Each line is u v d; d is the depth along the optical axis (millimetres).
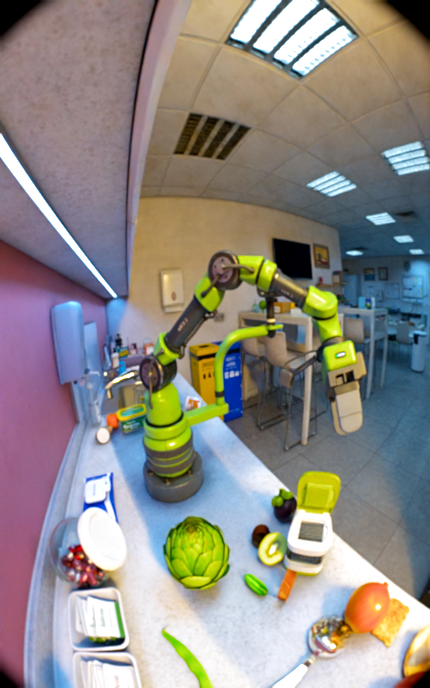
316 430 2208
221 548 262
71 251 512
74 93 87
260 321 3297
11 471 240
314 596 224
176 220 2589
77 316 638
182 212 2602
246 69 724
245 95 956
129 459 664
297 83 775
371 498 1189
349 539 968
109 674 83
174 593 269
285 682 97
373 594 139
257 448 2168
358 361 299
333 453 1834
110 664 108
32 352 430
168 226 2561
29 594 138
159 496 492
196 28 427
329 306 334
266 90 888
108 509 421
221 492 519
